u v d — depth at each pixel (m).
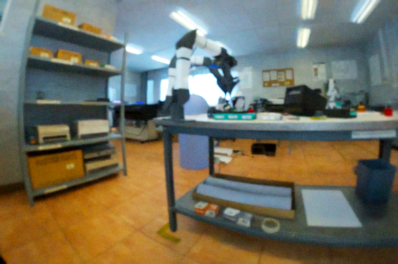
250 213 0.828
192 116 1.115
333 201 0.794
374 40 3.146
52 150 1.200
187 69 0.764
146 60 6.234
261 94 5.465
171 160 0.941
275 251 0.697
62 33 1.275
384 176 0.637
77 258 0.541
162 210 1.155
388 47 2.581
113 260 0.597
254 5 2.734
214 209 0.828
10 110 0.986
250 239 0.824
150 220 1.009
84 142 1.353
